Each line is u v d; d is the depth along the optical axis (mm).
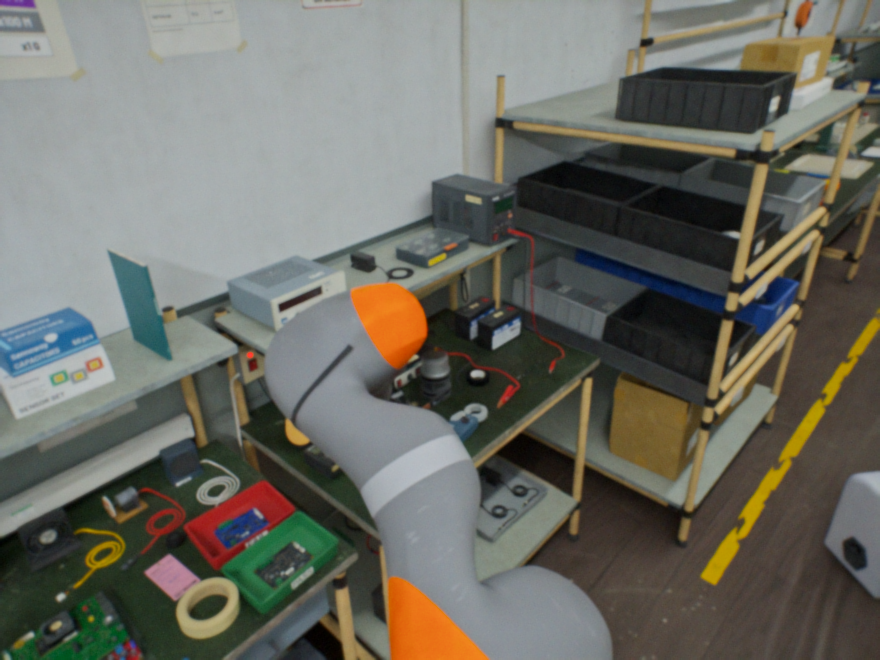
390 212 1941
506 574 694
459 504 690
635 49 2751
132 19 1258
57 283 1299
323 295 1516
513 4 2077
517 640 613
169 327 1421
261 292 1455
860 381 3101
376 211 1896
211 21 1369
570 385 1836
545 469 2599
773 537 2265
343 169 1756
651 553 2214
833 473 2545
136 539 1349
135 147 1332
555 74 2369
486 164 2224
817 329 3556
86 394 1193
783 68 1975
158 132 1357
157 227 1417
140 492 1474
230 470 1531
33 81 1170
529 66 2238
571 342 2316
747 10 3521
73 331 1164
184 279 1502
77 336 1172
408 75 1831
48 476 1406
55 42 1177
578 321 2284
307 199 1695
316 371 759
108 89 1262
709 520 2341
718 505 2405
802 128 1724
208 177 1470
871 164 3672
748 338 2139
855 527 2058
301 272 1552
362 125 1760
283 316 1440
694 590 2079
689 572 2141
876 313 3699
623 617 1998
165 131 1367
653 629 1960
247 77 1469
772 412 2759
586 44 2461
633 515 2369
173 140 1386
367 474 718
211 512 1366
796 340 3457
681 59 3109
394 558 681
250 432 1659
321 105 1641
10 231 1212
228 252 1567
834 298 3882
